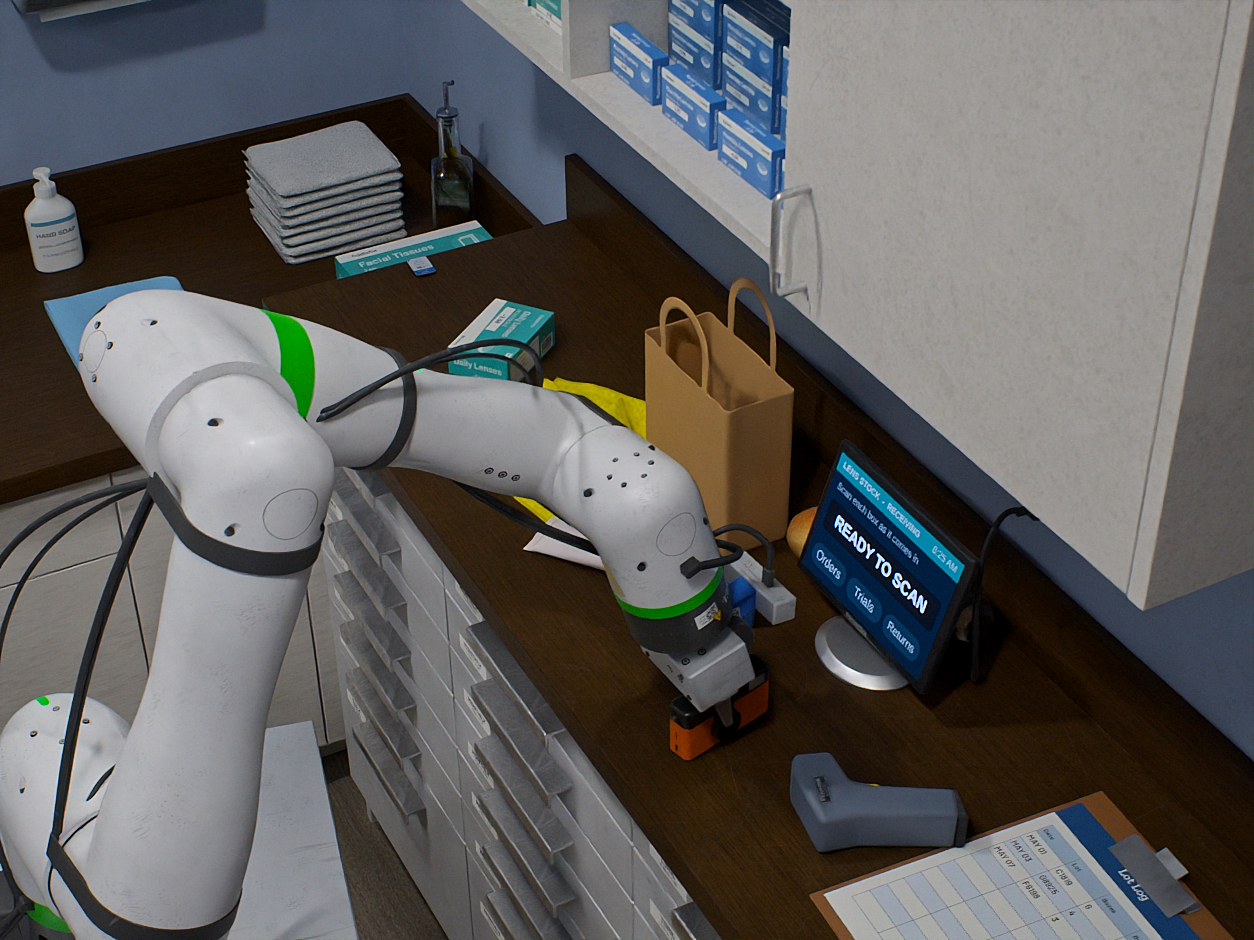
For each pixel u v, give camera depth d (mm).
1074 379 1459
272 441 1454
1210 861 1901
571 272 2774
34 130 3111
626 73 2123
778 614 1926
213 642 1503
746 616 2166
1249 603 1810
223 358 1523
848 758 2013
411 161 3401
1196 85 1256
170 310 1577
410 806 2815
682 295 2625
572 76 2141
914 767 2002
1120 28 1304
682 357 2328
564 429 1855
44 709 1764
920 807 1891
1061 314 1450
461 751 2569
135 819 1566
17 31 3018
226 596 1485
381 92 3365
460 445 1787
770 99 2012
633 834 2076
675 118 2051
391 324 2668
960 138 1499
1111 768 2000
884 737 2037
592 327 2660
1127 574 1470
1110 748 2023
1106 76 1330
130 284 3046
